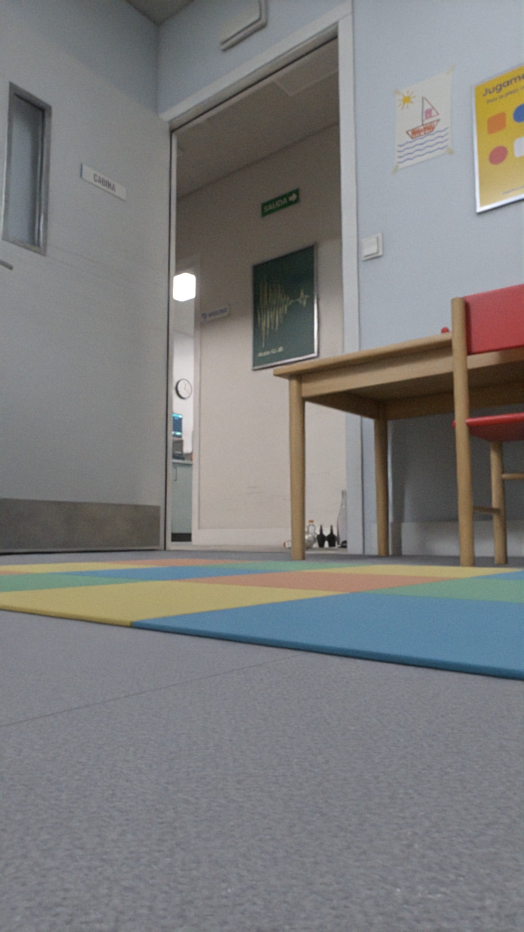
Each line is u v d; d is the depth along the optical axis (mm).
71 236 2622
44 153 2547
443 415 2113
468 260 2104
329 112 3935
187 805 158
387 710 243
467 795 163
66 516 2507
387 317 2278
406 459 2184
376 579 891
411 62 2305
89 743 205
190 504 7271
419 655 326
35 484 2411
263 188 4389
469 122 2143
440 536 2071
